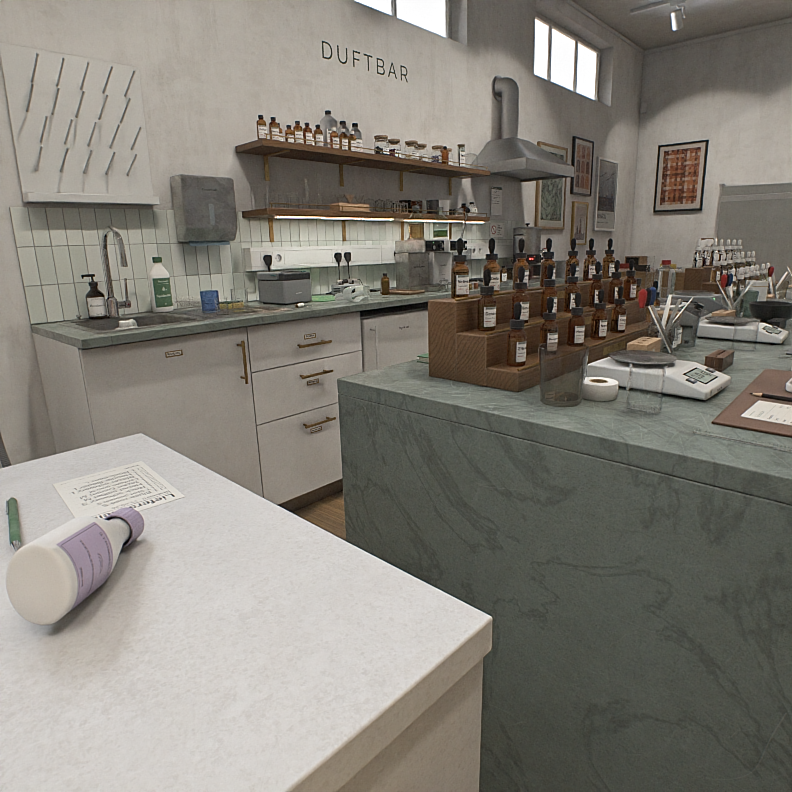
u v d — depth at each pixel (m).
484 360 0.939
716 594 0.628
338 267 3.012
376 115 3.136
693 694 0.672
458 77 3.592
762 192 3.495
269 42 2.574
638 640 0.712
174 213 2.365
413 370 1.091
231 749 0.286
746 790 0.647
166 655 0.357
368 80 3.049
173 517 0.548
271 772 0.273
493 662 0.908
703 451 0.630
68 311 2.138
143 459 0.706
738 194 3.592
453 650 0.357
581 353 1.059
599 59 5.221
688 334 1.440
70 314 2.145
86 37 2.021
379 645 0.363
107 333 1.748
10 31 1.846
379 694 0.322
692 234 5.711
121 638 0.373
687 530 0.638
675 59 5.455
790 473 0.562
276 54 2.612
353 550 0.480
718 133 5.341
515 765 0.923
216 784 0.266
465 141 3.753
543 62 4.568
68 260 2.107
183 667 0.346
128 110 2.166
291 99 2.715
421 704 0.339
